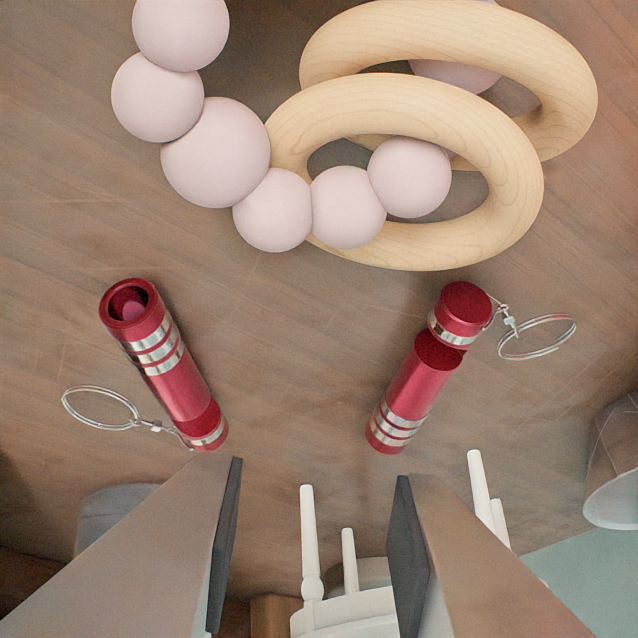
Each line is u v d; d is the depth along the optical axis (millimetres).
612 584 612
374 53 132
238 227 146
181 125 130
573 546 649
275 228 142
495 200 151
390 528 150
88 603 97
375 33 130
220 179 135
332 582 414
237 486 138
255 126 137
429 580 120
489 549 124
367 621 282
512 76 131
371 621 282
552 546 663
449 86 134
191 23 119
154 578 105
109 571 105
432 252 170
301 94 141
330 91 136
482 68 138
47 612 94
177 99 127
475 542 126
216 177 135
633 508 314
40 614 93
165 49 121
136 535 115
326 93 137
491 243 161
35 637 89
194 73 130
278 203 141
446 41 126
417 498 140
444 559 120
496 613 106
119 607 97
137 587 102
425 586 120
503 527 350
